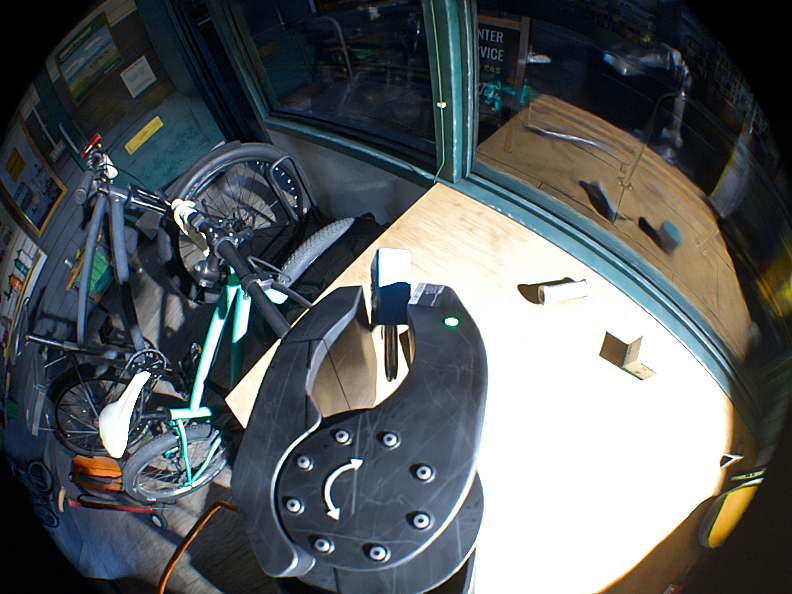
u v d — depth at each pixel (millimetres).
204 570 624
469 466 60
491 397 409
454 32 316
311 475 61
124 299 667
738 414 211
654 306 412
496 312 472
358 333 127
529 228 542
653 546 175
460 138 526
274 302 608
